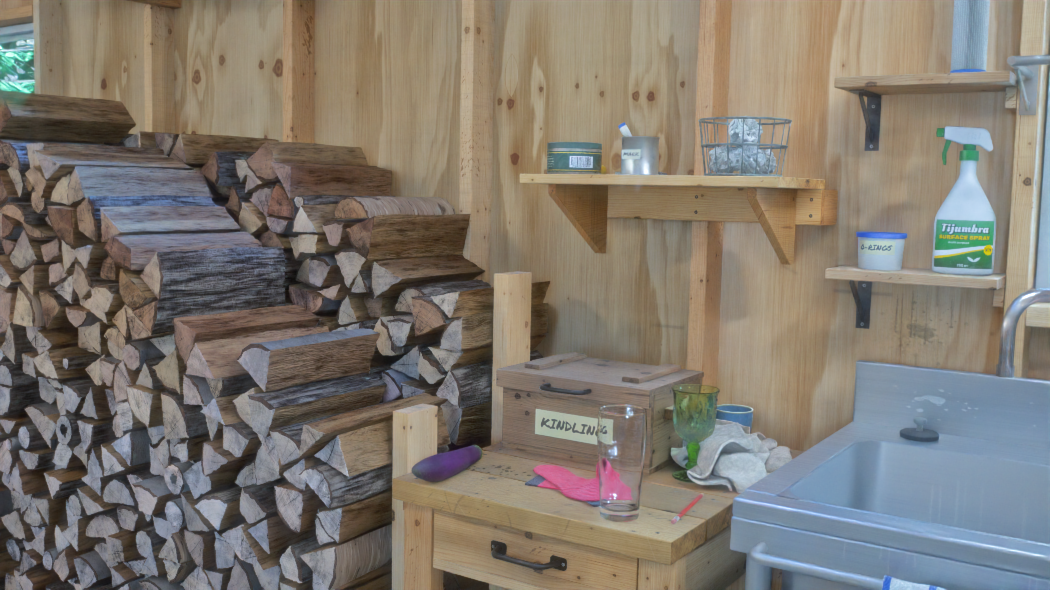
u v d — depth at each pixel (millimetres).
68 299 2250
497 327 2144
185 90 3186
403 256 2304
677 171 2268
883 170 2018
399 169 2718
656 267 2314
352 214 2230
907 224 2000
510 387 1993
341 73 2811
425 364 2161
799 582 1471
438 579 1831
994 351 1926
